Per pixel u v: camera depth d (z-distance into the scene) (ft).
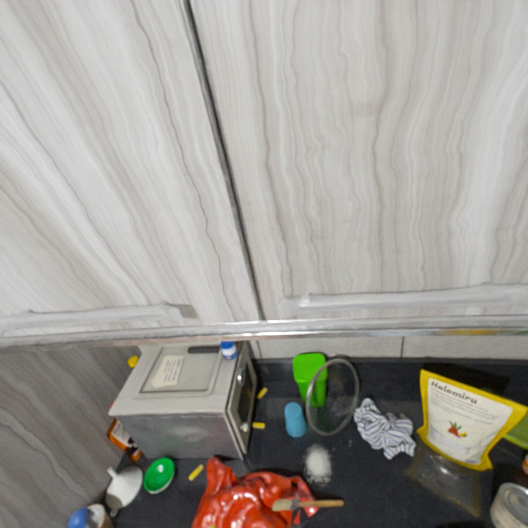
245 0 0.993
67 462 2.891
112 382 3.429
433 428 2.935
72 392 2.936
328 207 1.342
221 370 3.085
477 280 1.496
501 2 0.963
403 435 3.092
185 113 1.182
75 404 2.965
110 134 1.259
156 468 3.308
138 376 3.207
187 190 1.360
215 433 3.034
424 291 1.562
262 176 1.289
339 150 1.202
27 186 1.436
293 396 3.759
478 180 1.230
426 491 2.885
